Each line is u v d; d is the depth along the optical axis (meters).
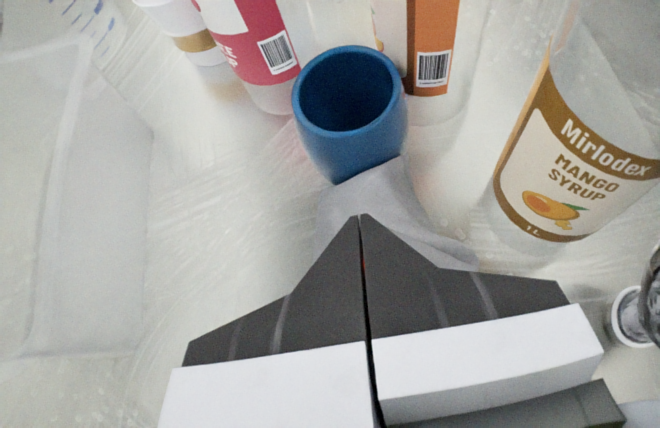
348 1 0.397
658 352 0.241
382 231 0.111
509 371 0.059
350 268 0.094
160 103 0.387
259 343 0.076
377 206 0.234
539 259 0.279
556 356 0.059
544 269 0.276
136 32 0.436
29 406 0.297
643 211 0.277
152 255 0.329
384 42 0.259
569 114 0.144
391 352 0.066
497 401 0.063
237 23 0.254
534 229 0.232
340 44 0.378
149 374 0.293
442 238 0.212
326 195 0.277
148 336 0.304
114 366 0.299
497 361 0.061
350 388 0.062
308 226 0.316
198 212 0.336
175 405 0.065
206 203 0.338
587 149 0.147
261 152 0.348
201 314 0.304
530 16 0.358
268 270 0.308
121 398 0.288
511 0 0.368
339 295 0.084
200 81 0.389
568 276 0.272
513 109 0.325
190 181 0.349
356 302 0.081
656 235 0.269
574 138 0.149
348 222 0.122
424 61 0.253
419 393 0.059
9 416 0.296
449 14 0.216
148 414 0.281
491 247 0.288
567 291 0.268
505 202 0.239
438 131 0.328
